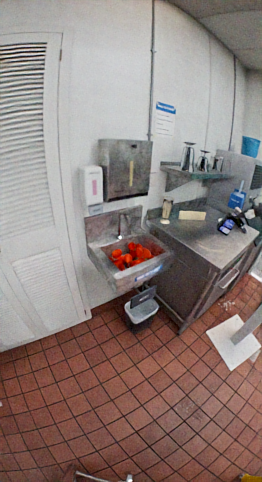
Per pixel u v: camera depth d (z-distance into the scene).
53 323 1.244
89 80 0.568
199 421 0.665
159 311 1.582
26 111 0.511
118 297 1.573
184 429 0.630
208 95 0.966
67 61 0.447
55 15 0.238
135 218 1.157
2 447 0.312
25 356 1.067
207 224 1.241
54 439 0.525
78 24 0.327
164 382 0.986
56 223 0.868
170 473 0.314
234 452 0.337
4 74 0.345
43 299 1.067
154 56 0.600
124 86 0.668
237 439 0.433
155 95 0.781
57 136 0.646
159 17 0.407
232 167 1.260
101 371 1.063
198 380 0.969
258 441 0.333
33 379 0.910
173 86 0.794
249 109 1.269
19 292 0.918
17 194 0.687
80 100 0.612
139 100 0.757
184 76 0.778
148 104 0.797
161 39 0.538
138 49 0.547
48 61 0.406
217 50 0.713
